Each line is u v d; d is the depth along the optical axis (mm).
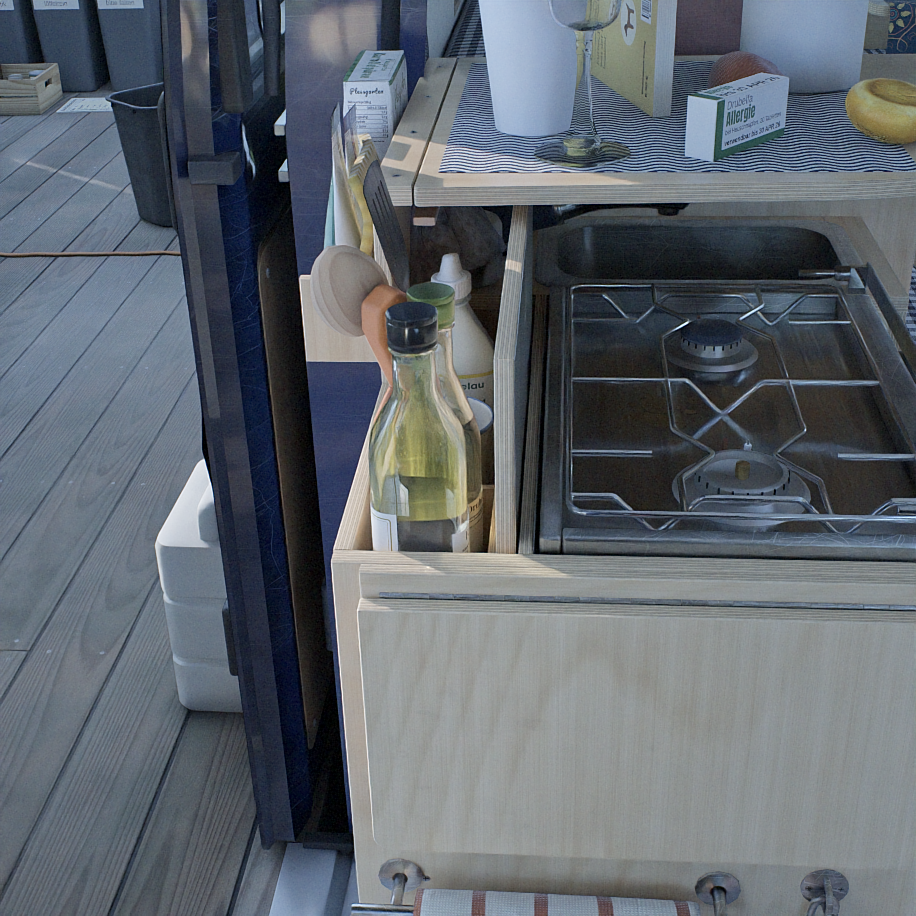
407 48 1269
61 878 1733
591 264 1383
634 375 1076
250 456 1465
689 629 795
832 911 902
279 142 1522
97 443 2810
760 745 833
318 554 1798
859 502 892
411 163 1024
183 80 1269
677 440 975
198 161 1289
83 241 3956
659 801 861
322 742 1822
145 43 5525
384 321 863
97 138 4989
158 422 2890
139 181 4016
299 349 1655
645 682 816
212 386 1419
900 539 812
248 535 1512
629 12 1142
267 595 1554
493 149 1049
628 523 875
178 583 1904
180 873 1736
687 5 2624
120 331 3343
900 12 1920
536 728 840
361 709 879
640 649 805
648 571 806
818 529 863
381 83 1112
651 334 1148
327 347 1044
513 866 936
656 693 820
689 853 881
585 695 825
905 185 963
